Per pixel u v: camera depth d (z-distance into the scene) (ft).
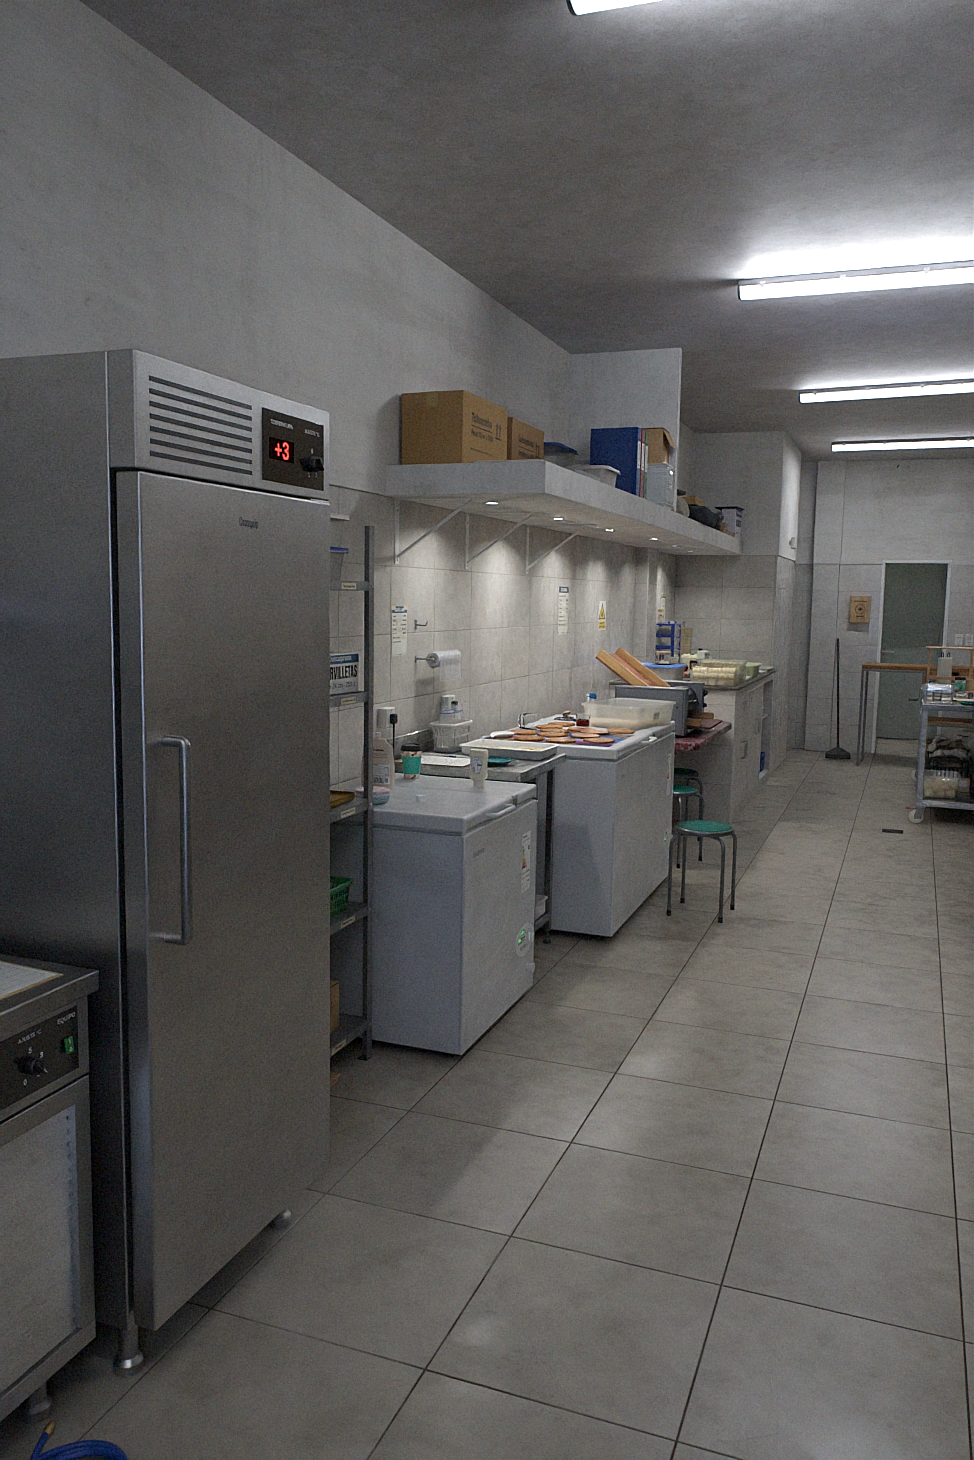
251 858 7.850
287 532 8.046
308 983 8.718
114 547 6.645
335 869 12.728
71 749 6.872
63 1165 6.770
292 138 11.853
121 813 6.844
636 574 28.375
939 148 11.821
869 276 16.112
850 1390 7.390
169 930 7.013
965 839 24.795
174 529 6.827
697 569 32.849
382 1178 9.970
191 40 9.782
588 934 16.996
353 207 13.616
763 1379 7.480
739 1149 10.611
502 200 13.599
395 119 11.335
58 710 6.877
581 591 23.921
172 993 7.080
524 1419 7.079
